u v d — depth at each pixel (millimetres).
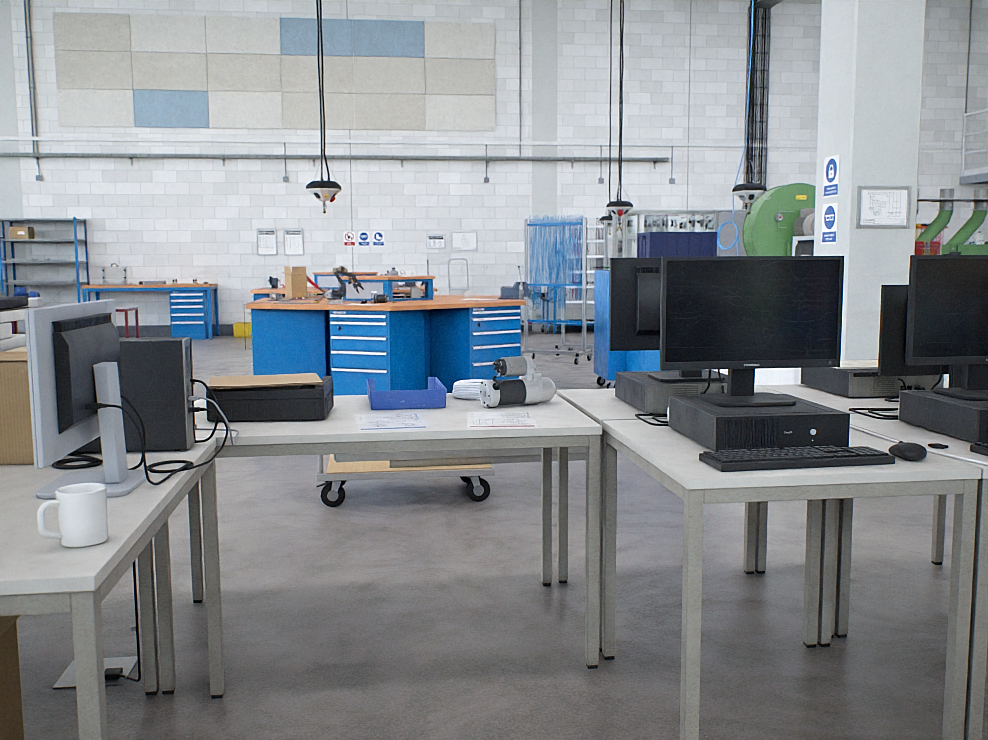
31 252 15897
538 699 2705
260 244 16343
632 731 2517
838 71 5836
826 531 3010
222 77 15922
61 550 1623
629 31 16716
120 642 3131
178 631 3222
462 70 16400
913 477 2196
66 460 2335
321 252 16492
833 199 5932
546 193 16860
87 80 15664
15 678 2374
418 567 3883
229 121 16017
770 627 3225
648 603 3458
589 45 16657
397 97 16316
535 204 16858
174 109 15886
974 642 2270
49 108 15673
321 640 3137
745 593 3556
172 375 2447
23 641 3145
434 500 4975
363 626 3256
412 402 3158
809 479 2164
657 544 4178
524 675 2862
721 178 17229
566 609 3403
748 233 11601
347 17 16095
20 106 15614
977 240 17761
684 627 2186
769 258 2570
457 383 3399
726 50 16970
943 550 3865
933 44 17437
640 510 4749
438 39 16290
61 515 1632
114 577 1618
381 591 3602
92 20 15567
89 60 15632
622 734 2502
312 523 4549
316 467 5797
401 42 16219
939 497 3835
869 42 5650
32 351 1802
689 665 2184
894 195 5775
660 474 2345
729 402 2546
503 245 16874
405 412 3096
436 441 2761
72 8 15541
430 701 2696
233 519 4629
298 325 8531
